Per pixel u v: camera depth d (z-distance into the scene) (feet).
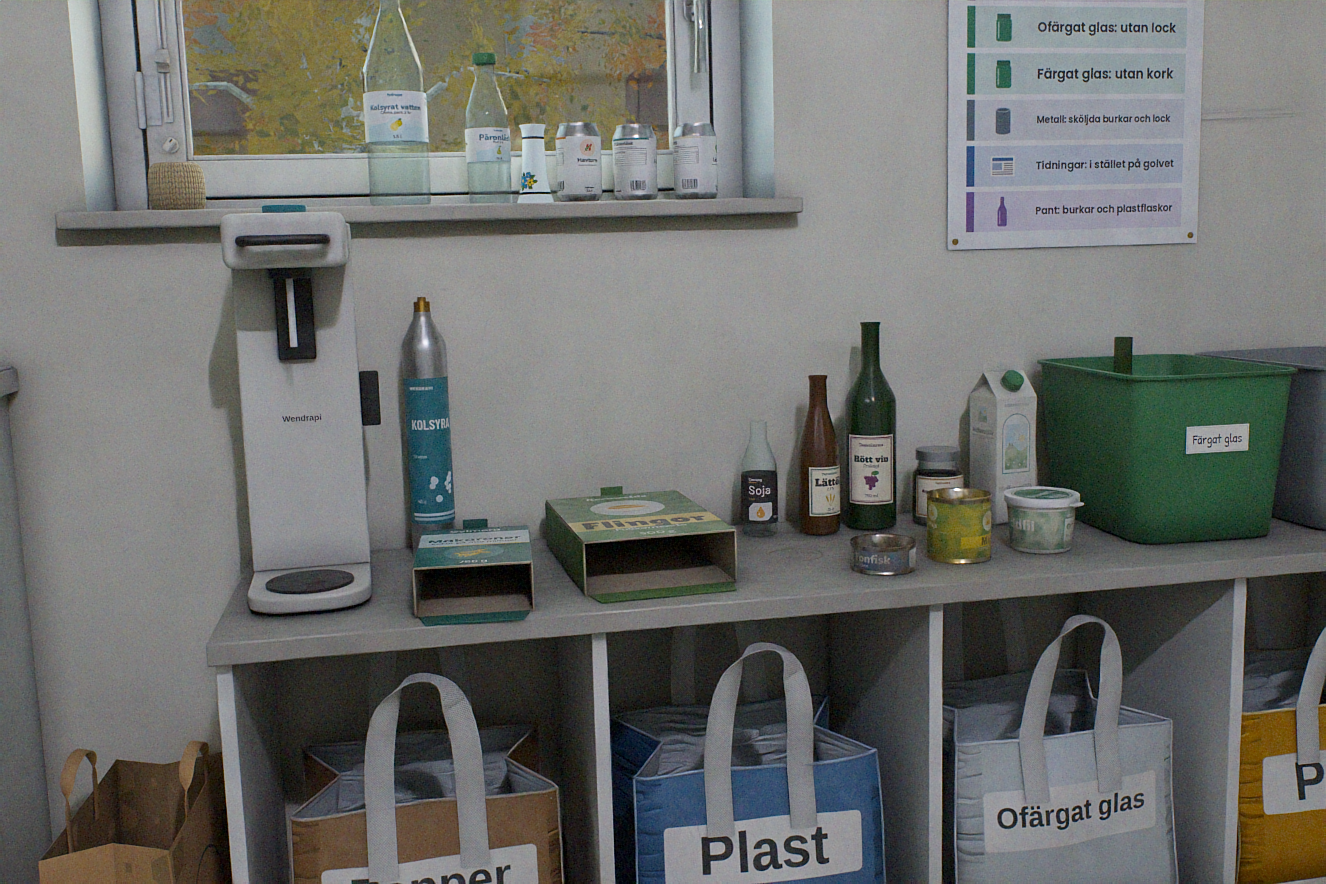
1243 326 6.672
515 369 5.956
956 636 6.235
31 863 5.500
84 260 5.527
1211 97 6.462
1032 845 5.442
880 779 5.765
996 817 5.422
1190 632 5.685
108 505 5.682
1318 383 5.615
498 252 5.869
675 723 5.982
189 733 5.887
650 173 6.177
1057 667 6.727
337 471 5.234
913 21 6.106
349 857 4.910
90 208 5.568
